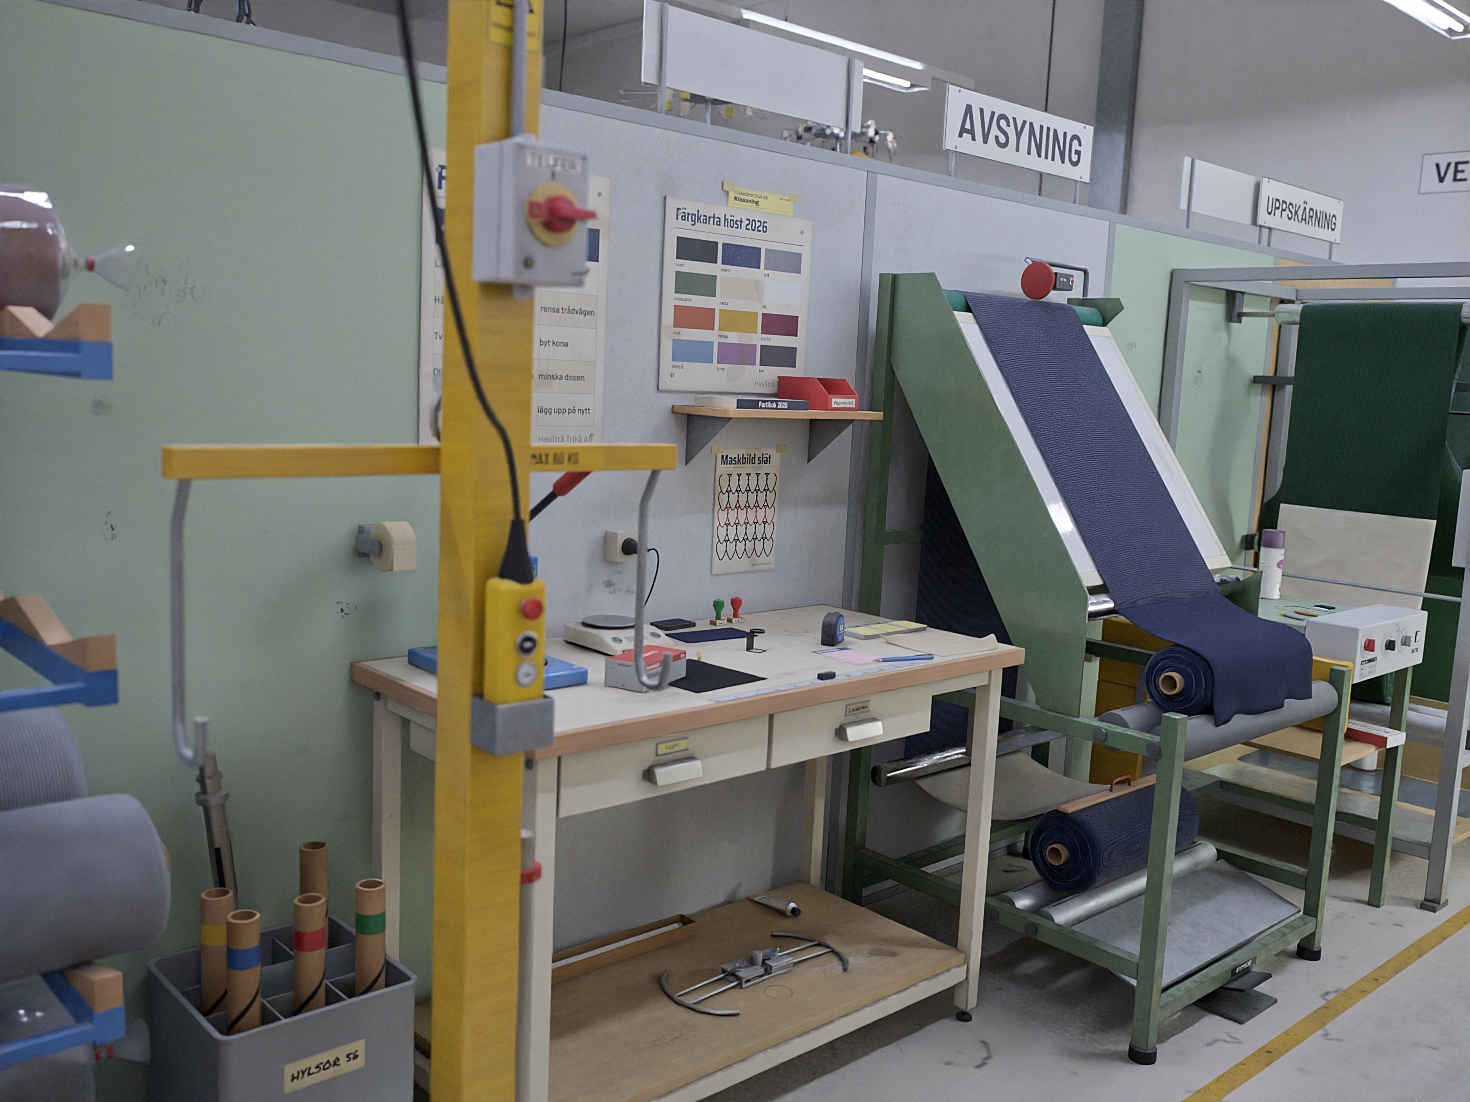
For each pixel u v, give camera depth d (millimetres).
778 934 3005
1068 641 2946
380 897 2203
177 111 2138
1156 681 2974
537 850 2093
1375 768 4607
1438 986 3291
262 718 2374
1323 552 4333
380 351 2437
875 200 3290
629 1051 2474
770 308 3086
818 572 3329
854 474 3370
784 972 2828
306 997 2138
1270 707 3048
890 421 3317
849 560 3400
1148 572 3208
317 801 2469
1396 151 7450
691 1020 2603
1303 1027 3044
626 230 2783
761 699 2346
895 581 3541
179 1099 2163
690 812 3134
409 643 2559
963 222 3538
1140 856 3261
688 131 2858
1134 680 3794
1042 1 9109
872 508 3335
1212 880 3439
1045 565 2979
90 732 2173
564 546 2781
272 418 2314
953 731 3690
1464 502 3714
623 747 2187
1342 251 7704
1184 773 4177
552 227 1427
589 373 2757
